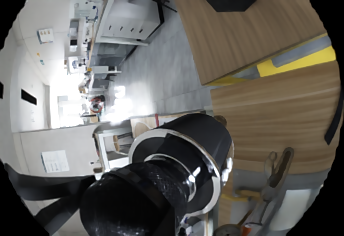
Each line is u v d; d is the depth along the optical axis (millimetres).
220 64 343
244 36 273
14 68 1451
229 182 307
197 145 81
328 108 110
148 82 2301
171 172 77
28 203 851
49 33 1809
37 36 1658
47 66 3098
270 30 215
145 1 1635
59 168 1927
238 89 281
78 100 8334
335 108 89
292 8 145
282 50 209
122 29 1700
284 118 198
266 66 704
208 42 365
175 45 1643
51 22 1560
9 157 945
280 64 580
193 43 413
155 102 2166
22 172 1323
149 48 2187
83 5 1319
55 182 51
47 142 1888
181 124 104
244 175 266
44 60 2704
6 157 793
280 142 204
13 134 1374
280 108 205
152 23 1696
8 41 790
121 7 1424
